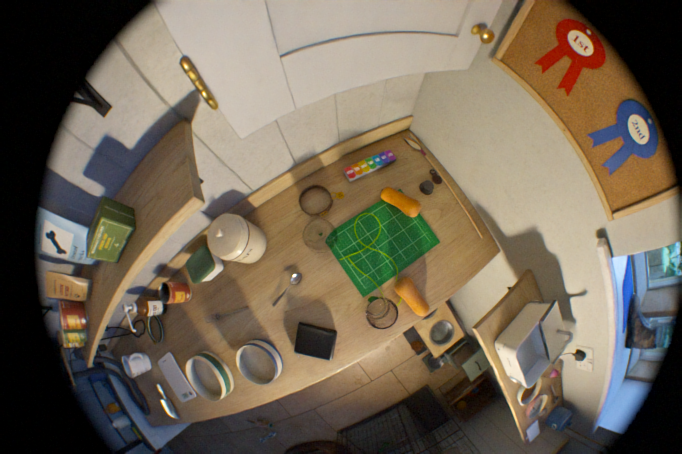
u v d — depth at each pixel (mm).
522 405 385
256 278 539
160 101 128
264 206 578
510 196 435
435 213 594
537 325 366
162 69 85
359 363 1326
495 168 431
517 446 510
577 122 144
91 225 82
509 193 433
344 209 584
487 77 264
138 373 333
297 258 554
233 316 514
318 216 574
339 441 1168
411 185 607
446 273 562
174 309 500
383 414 1202
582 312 294
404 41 140
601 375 176
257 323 515
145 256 159
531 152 299
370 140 605
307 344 488
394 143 635
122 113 79
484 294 824
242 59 90
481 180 507
